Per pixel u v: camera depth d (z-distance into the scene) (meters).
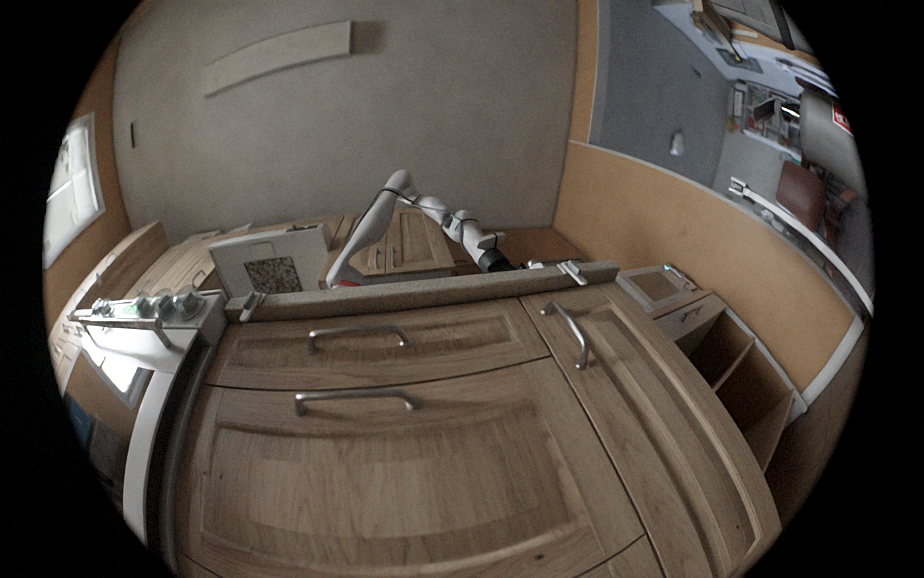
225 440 0.187
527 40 1.300
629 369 0.329
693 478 0.151
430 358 0.354
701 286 0.885
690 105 1.732
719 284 0.773
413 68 1.315
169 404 0.157
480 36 1.249
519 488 0.201
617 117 1.765
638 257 1.328
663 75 1.511
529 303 0.465
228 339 0.327
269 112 1.195
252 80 1.005
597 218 1.671
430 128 1.590
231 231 1.480
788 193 0.624
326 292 0.412
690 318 0.650
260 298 0.376
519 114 1.647
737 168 1.968
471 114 1.588
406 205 1.879
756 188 1.703
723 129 1.976
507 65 1.408
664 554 0.078
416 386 0.313
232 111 1.069
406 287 0.436
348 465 0.211
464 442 0.253
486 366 0.345
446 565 0.127
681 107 1.745
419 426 0.266
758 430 0.326
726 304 0.729
